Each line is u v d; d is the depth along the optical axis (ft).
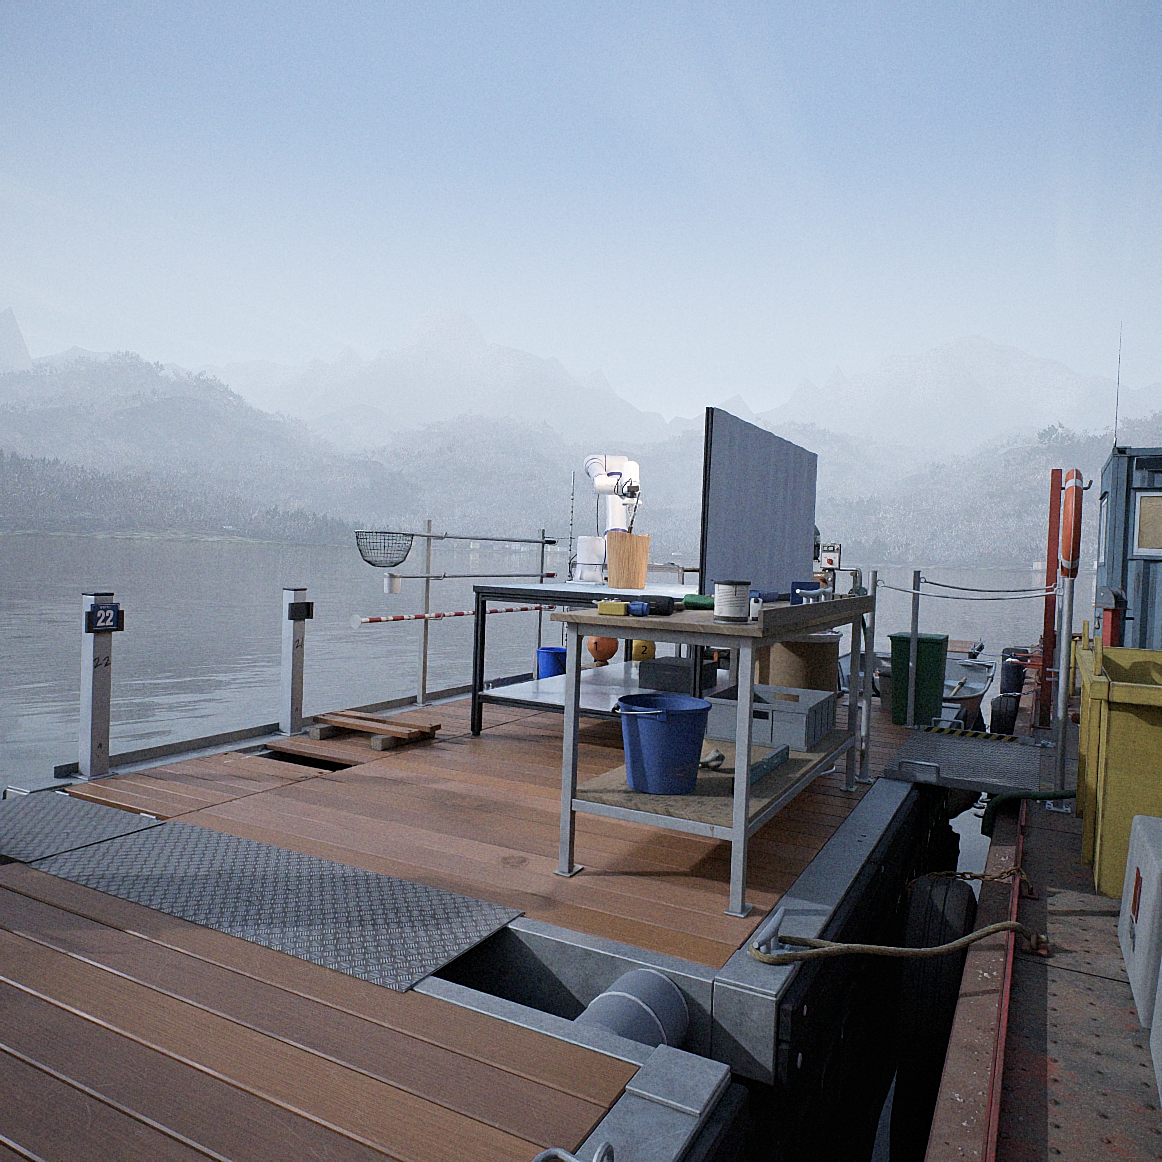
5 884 8.069
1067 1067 5.727
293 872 8.564
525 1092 5.250
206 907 7.677
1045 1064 5.752
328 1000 6.221
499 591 14.974
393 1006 6.172
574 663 8.744
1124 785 7.640
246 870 8.572
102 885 8.079
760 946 6.838
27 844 9.063
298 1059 5.498
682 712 8.674
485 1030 5.907
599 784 9.135
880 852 9.968
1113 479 33.110
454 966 7.831
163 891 7.991
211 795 11.106
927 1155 5.320
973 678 33.263
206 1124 4.860
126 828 9.668
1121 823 7.701
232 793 11.229
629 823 10.579
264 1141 4.739
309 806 10.789
